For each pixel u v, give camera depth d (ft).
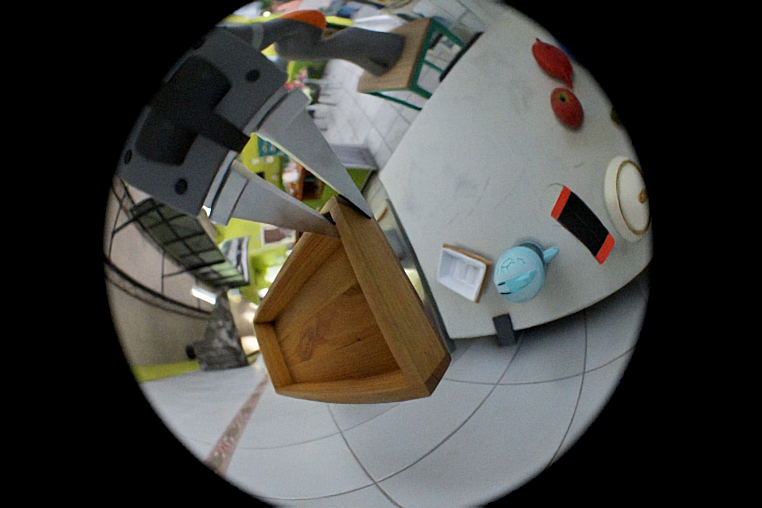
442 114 1.075
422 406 0.901
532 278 0.511
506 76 0.501
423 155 1.371
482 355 1.242
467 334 1.274
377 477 0.286
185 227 3.782
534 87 0.386
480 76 0.658
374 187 7.193
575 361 0.345
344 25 5.115
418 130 1.334
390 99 2.304
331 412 1.102
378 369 0.446
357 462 0.426
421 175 1.449
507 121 0.682
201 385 1.413
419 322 0.354
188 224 3.804
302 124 0.213
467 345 1.635
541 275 0.520
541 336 0.873
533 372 0.593
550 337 0.764
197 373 2.253
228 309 4.169
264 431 0.667
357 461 0.437
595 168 0.276
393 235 2.004
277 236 21.576
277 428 0.763
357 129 7.508
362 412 1.032
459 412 0.666
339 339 0.550
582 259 0.468
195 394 0.904
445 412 0.728
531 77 0.353
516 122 0.633
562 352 0.516
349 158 6.214
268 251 19.972
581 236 0.268
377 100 5.712
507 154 0.775
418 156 1.422
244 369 3.316
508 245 0.916
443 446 0.425
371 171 6.953
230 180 0.174
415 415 0.816
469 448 0.332
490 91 0.669
